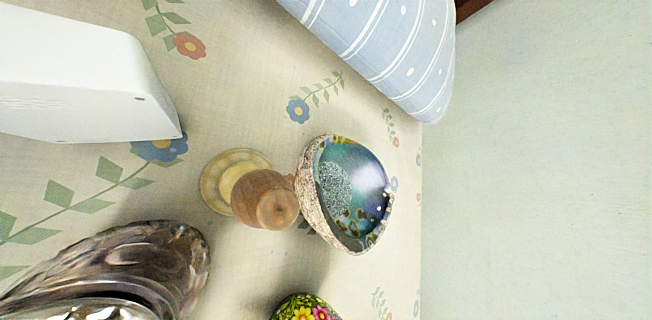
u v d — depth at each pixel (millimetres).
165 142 140
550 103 342
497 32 440
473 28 491
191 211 148
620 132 274
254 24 194
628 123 270
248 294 172
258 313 176
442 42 260
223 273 159
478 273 388
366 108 320
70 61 56
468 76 480
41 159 105
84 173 114
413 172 425
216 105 166
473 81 467
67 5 114
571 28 337
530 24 389
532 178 344
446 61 289
